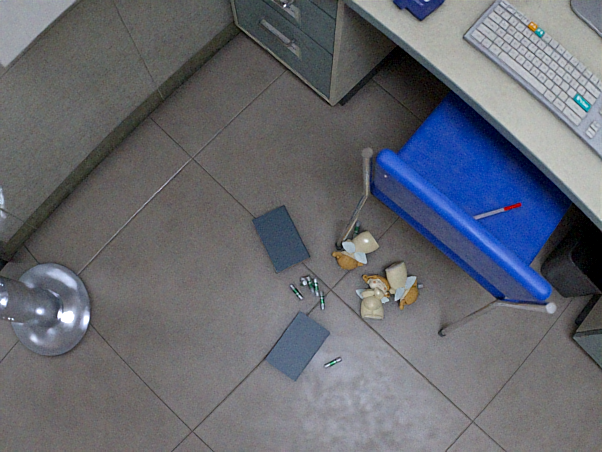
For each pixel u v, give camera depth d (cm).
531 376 173.4
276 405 172.2
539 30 113.0
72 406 171.5
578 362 174.0
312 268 180.8
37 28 82.1
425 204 99.1
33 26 81.0
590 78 110.9
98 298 178.8
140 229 183.4
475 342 175.9
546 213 137.0
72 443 168.9
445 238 113.2
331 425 170.9
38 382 172.9
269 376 174.0
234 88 193.3
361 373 174.2
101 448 168.8
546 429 169.7
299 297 177.8
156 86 181.3
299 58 172.7
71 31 128.5
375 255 181.6
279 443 169.8
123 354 175.2
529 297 99.0
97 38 139.0
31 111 138.2
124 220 184.0
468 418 171.0
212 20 177.4
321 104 192.0
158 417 171.2
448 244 116.6
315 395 172.8
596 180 108.6
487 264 103.2
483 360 174.7
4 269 180.6
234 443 169.7
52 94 140.6
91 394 172.4
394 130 190.1
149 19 150.9
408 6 114.8
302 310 178.2
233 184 186.3
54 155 162.0
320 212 184.4
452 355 175.1
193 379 173.8
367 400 172.5
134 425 170.6
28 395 171.9
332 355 175.3
